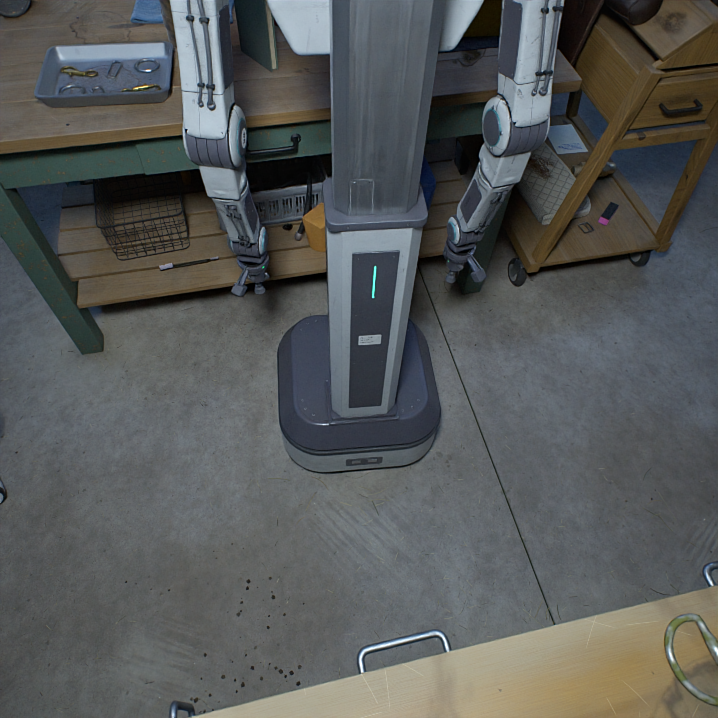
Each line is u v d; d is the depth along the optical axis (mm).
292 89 1289
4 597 1424
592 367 1852
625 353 1886
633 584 1476
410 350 1552
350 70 693
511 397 1781
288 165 1977
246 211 1056
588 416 1750
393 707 575
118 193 1916
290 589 1449
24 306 1936
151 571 1466
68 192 1913
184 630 1391
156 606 1420
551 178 2045
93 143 1205
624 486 1626
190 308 1948
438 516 1563
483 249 1833
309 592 1446
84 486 1588
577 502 1596
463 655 603
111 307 1942
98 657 1355
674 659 596
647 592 1466
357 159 801
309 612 1420
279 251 1799
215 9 756
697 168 1656
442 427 1717
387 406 1389
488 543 1526
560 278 2066
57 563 1472
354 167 812
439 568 1486
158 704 1305
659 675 597
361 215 888
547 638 614
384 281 998
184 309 1945
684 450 1693
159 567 1472
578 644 612
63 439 1666
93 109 1228
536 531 1547
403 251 943
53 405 1727
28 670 1337
